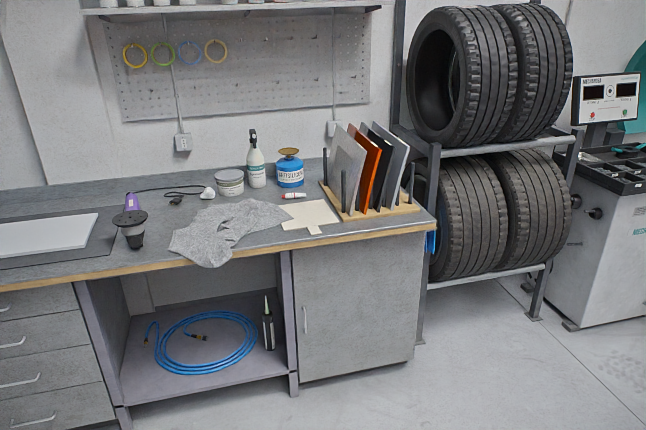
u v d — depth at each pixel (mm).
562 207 2182
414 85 2265
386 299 2060
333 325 2051
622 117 2474
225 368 2123
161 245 1720
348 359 2168
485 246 2133
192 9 1769
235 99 2186
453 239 2080
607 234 2264
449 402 2144
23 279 1538
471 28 1782
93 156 2099
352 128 2055
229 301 2575
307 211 1932
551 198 2171
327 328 2050
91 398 1901
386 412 2101
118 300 2277
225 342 2279
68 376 1826
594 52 2573
